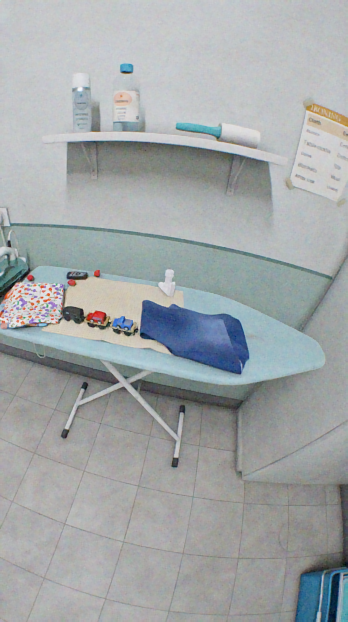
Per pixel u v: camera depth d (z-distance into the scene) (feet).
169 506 3.119
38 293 2.326
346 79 0.742
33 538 2.717
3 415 4.334
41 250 3.120
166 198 2.197
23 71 1.514
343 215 1.578
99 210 2.503
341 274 1.895
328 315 2.091
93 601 2.020
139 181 2.152
